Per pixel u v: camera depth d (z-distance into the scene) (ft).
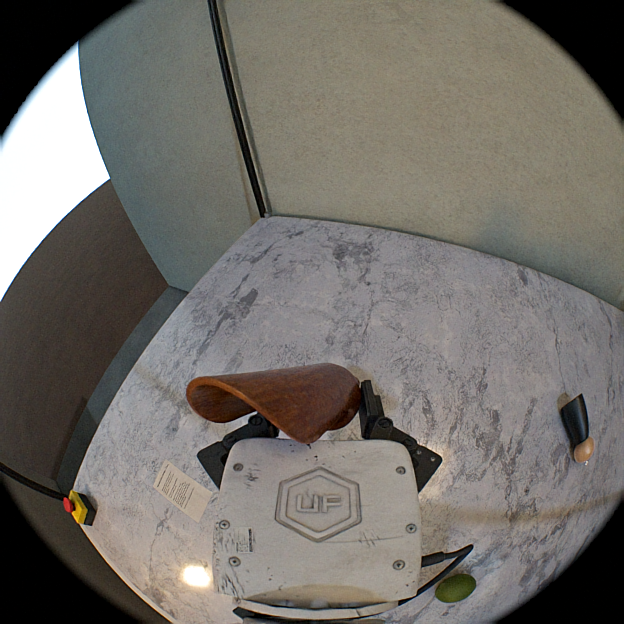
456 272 1.936
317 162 2.298
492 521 0.736
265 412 0.260
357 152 2.052
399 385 1.417
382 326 1.703
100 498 0.934
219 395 0.368
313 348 1.667
